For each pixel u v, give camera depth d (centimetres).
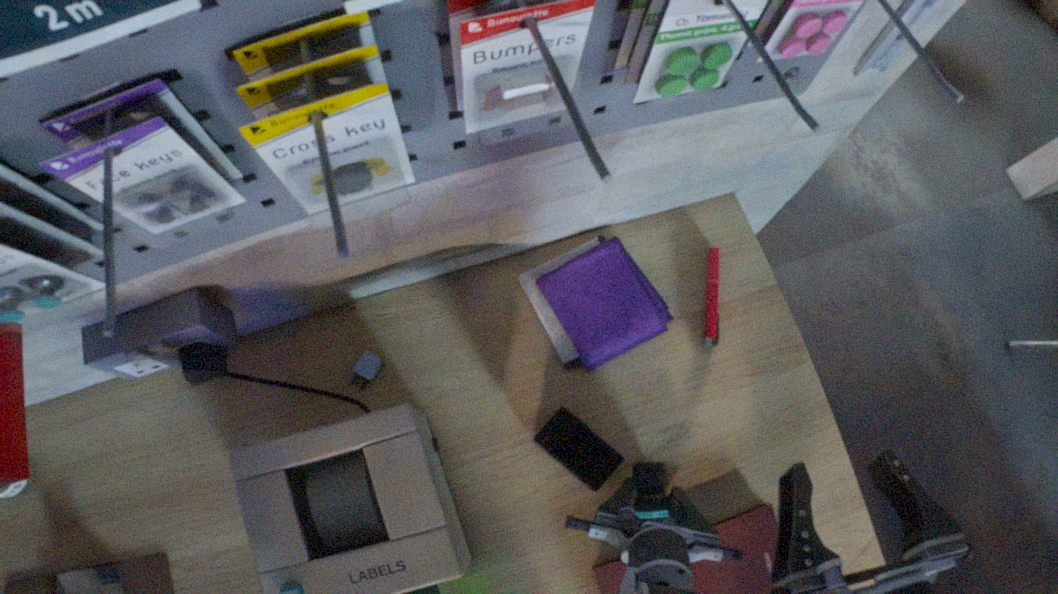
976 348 161.7
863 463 149.9
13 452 38.7
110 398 62.4
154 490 59.3
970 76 200.0
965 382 158.0
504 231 63.3
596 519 52.3
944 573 139.4
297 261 53.5
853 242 171.9
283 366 64.6
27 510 57.5
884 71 50.7
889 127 188.0
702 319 67.8
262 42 25.4
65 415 61.4
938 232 174.8
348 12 18.9
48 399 62.0
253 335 65.7
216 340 53.8
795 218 173.7
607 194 62.3
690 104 46.5
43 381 56.5
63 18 17.1
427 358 65.5
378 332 66.3
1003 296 168.1
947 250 172.7
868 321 163.6
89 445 60.4
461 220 57.3
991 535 142.8
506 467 62.0
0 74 18.1
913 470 149.1
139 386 63.1
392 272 63.8
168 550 57.2
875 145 184.8
